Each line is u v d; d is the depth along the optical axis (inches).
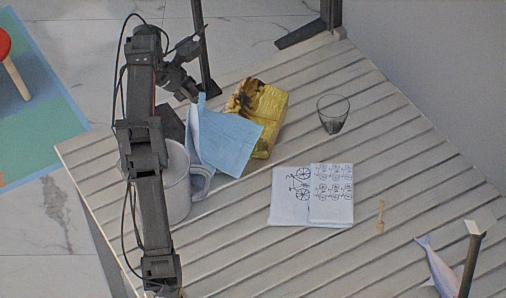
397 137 86.63
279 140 87.29
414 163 84.31
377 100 90.33
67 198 121.55
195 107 80.65
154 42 71.12
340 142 86.64
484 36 73.52
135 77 68.72
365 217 80.41
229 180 84.26
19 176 124.41
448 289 73.48
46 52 141.86
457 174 83.36
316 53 95.34
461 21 75.63
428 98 86.16
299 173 83.90
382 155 85.21
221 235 80.02
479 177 82.72
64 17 147.41
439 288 74.01
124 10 147.74
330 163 83.95
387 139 86.54
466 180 82.57
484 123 79.01
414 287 75.78
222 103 91.30
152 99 67.34
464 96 80.13
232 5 146.98
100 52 141.13
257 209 81.81
